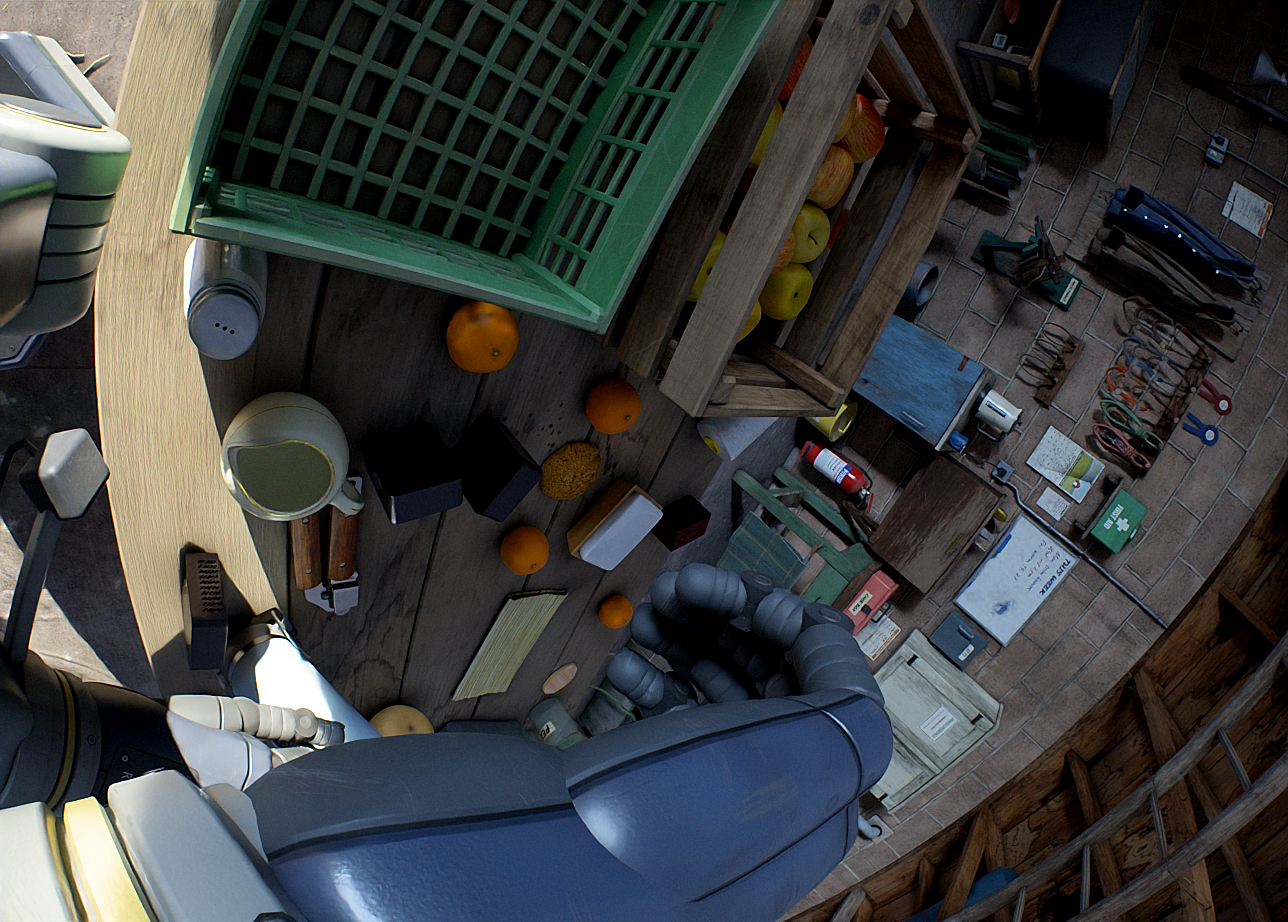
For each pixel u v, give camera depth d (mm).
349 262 208
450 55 263
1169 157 1515
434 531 528
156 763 133
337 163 265
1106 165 1757
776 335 638
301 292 305
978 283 2308
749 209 347
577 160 360
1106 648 1878
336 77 235
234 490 281
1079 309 1966
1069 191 1917
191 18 158
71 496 108
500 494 436
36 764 81
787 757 58
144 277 223
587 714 3597
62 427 676
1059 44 1436
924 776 2260
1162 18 1319
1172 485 1685
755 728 60
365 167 278
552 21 285
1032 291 2123
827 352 2583
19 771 74
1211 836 584
